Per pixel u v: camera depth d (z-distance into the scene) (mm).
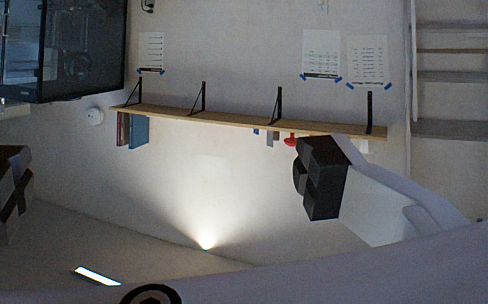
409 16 1734
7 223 68
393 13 1763
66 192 2414
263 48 1991
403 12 1746
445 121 1600
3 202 66
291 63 1923
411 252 51
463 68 1620
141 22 2317
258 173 1920
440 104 1638
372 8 1803
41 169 2529
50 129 2531
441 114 1631
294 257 1795
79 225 2189
